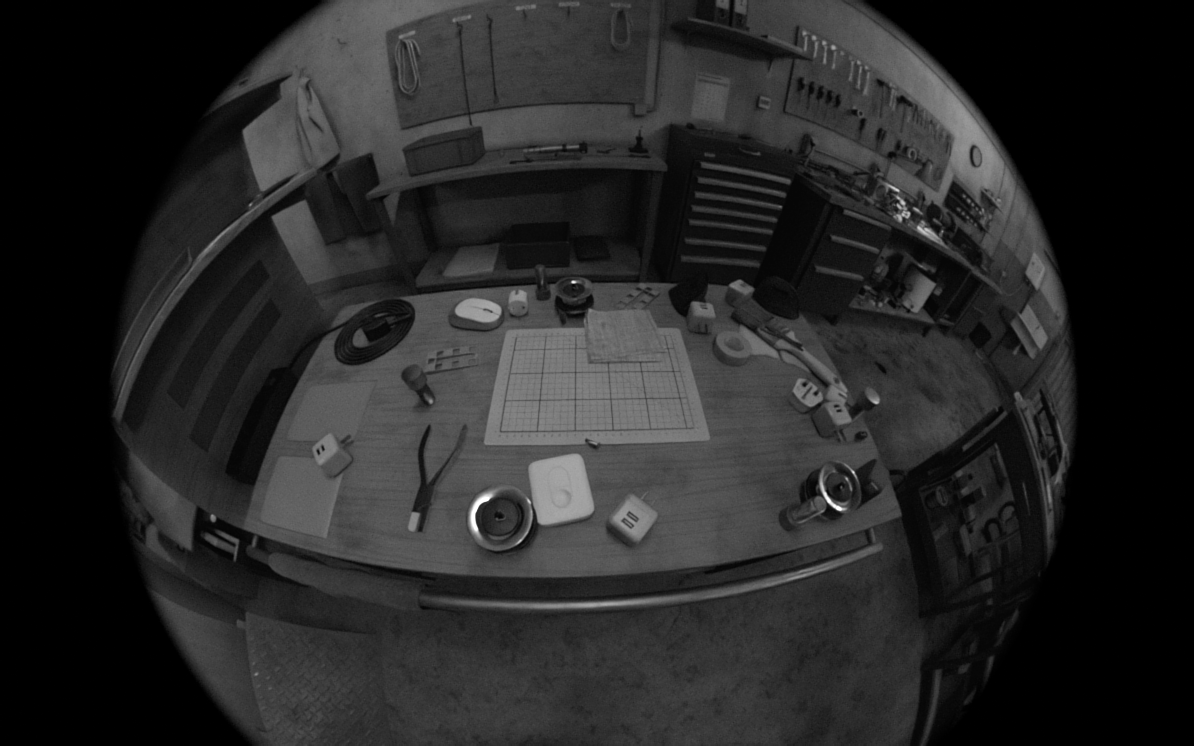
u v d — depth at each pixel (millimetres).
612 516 298
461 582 982
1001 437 511
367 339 507
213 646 242
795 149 1386
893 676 621
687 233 1526
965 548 722
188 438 218
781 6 553
